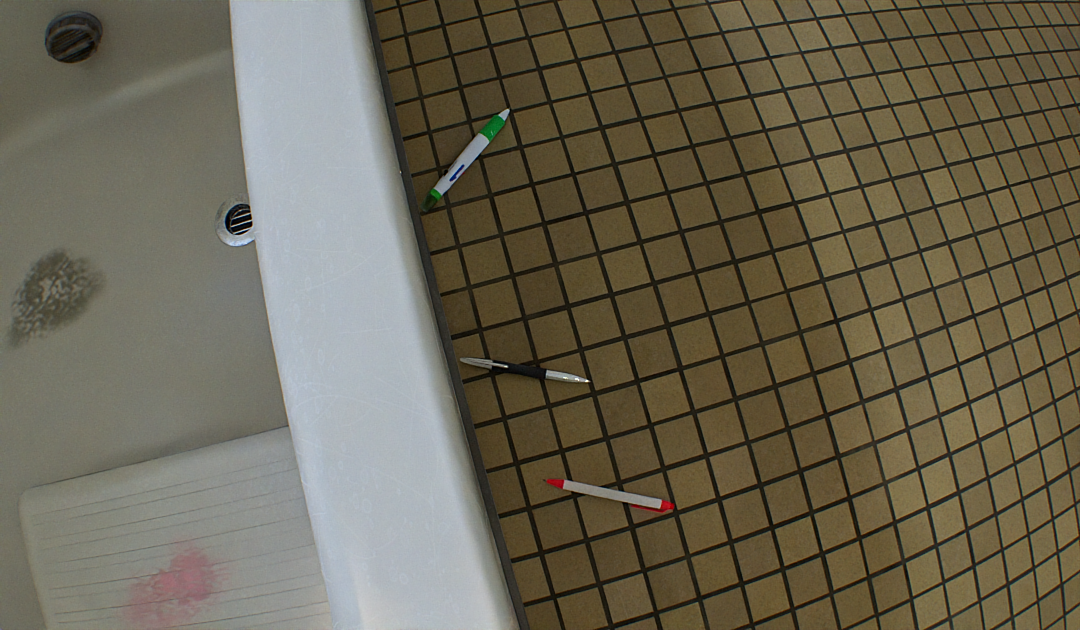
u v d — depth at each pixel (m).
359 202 0.433
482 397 0.777
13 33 0.865
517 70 0.866
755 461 0.761
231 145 1.063
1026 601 0.711
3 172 1.063
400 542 0.388
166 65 1.087
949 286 0.805
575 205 0.826
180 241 1.028
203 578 0.681
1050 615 0.704
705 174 0.836
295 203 0.433
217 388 0.978
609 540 0.742
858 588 0.725
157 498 0.698
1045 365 0.782
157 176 1.053
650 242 0.816
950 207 0.829
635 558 0.738
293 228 0.430
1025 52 0.893
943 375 0.780
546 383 0.780
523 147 0.843
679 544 0.741
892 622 0.714
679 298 0.801
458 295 0.802
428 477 0.397
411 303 0.421
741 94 0.861
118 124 1.077
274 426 0.966
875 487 0.752
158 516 0.695
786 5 0.895
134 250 1.025
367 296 0.420
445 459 0.399
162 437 0.960
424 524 0.391
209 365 0.985
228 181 1.049
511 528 0.745
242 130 0.462
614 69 0.867
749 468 0.758
